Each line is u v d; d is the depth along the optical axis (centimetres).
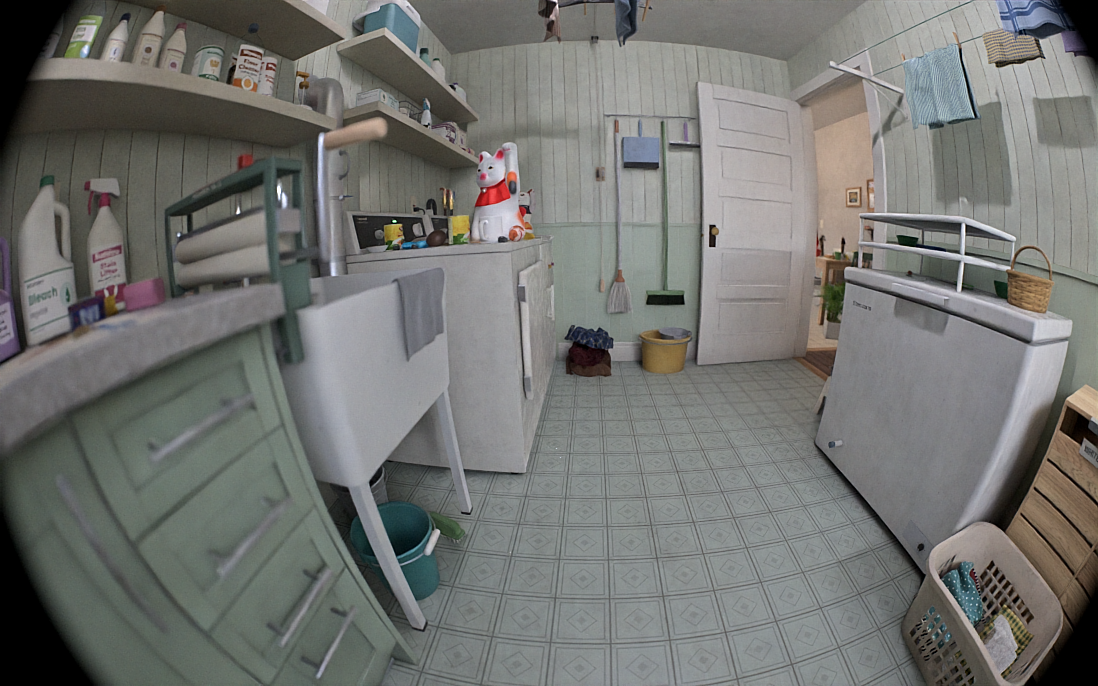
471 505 118.1
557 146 231.6
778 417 170.2
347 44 97.5
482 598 81.1
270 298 33.2
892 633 43.4
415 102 175.4
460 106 193.5
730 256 230.7
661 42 204.2
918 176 106.1
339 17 92.2
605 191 238.0
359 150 131.2
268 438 35.0
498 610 77.4
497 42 204.9
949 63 49.7
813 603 65.1
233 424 29.6
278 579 30.0
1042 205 37.4
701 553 93.9
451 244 117.5
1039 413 35.6
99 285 26.4
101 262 26.3
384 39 100.1
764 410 179.4
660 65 209.7
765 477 125.4
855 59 122.0
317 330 45.9
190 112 39.3
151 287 29.5
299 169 41.2
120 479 12.3
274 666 21.7
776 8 132.7
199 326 22.8
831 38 136.2
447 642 65.4
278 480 36.1
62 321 16.0
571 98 221.4
